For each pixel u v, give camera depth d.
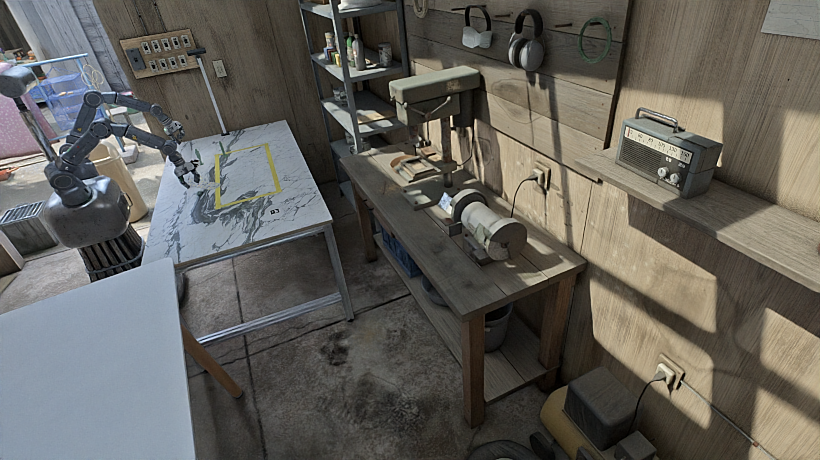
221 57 3.158
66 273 3.189
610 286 1.511
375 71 2.484
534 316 2.082
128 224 2.581
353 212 3.534
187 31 2.976
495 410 1.951
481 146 2.047
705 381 1.252
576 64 1.311
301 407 2.058
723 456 1.271
